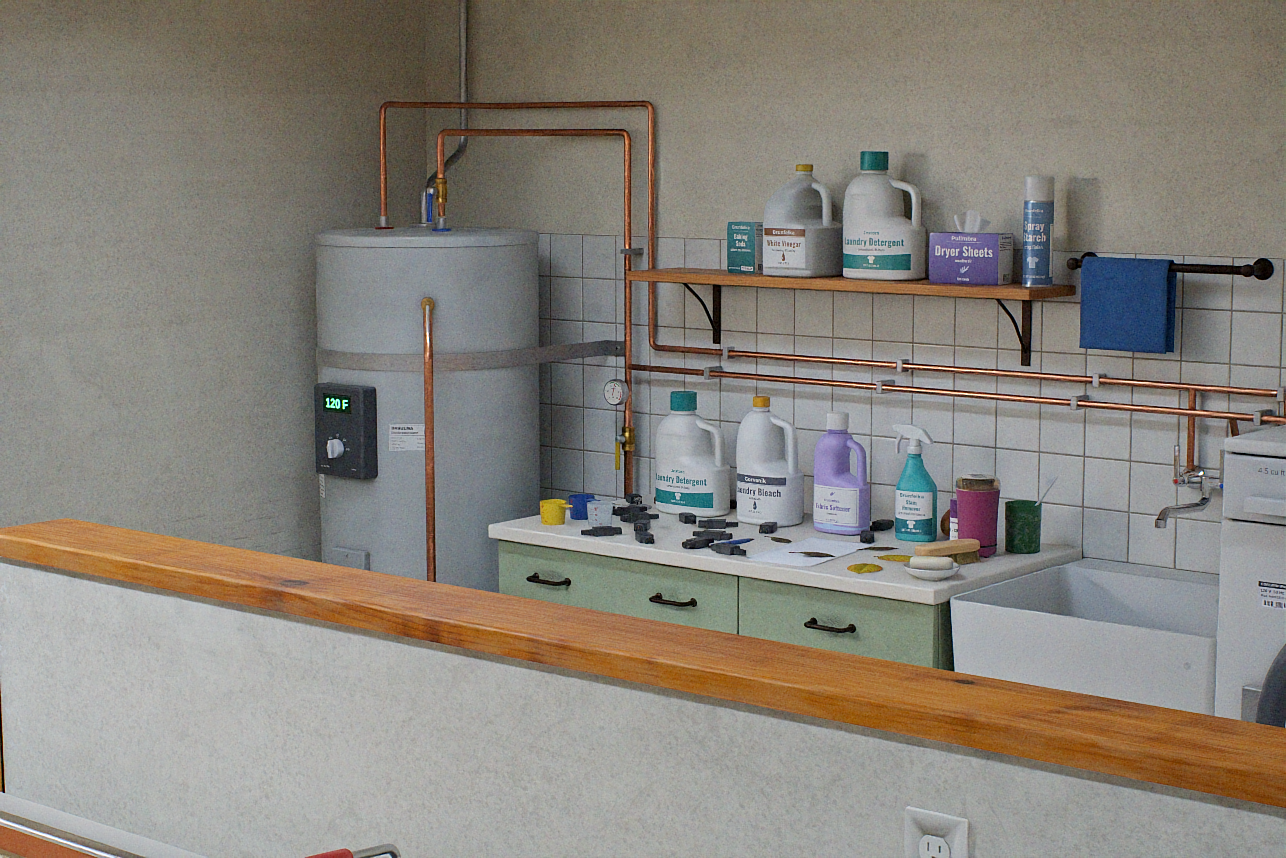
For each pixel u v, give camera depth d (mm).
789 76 5292
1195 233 4674
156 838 2931
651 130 5540
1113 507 4860
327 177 5811
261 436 5710
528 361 5506
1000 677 4413
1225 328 4653
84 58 5203
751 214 5403
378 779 2645
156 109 5374
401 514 5400
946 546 4680
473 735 2536
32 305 5148
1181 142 4674
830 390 5306
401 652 2598
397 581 2741
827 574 4623
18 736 3110
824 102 5236
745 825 2297
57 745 3052
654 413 5658
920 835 2153
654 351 5638
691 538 4927
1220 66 4602
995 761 2098
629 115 5613
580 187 5739
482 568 5456
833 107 5221
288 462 5787
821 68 5232
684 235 5540
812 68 5248
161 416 5460
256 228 5642
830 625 4653
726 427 5516
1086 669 4285
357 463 5374
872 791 2191
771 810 2273
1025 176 4800
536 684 2465
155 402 5443
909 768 2161
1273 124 4541
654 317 5605
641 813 2386
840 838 2222
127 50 5294
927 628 4501
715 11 5411
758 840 2288
